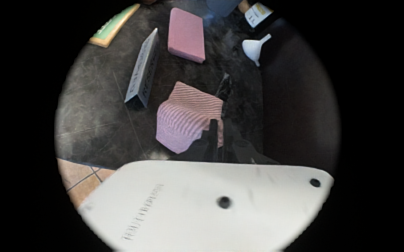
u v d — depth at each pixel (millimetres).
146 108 195
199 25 255
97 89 165
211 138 89
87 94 158
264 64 369
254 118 318
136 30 204
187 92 214
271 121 310
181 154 83
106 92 170
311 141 219
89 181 753
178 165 53
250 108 317
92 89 161
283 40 315
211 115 204
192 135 140
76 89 150
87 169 759
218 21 320
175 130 149
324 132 200
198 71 256
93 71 164
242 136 287
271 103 321
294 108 263
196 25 251
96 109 161
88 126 154
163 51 225
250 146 76
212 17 312
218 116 211
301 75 259
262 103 347
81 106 152
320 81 217
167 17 241
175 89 207
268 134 310
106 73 173
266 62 363
